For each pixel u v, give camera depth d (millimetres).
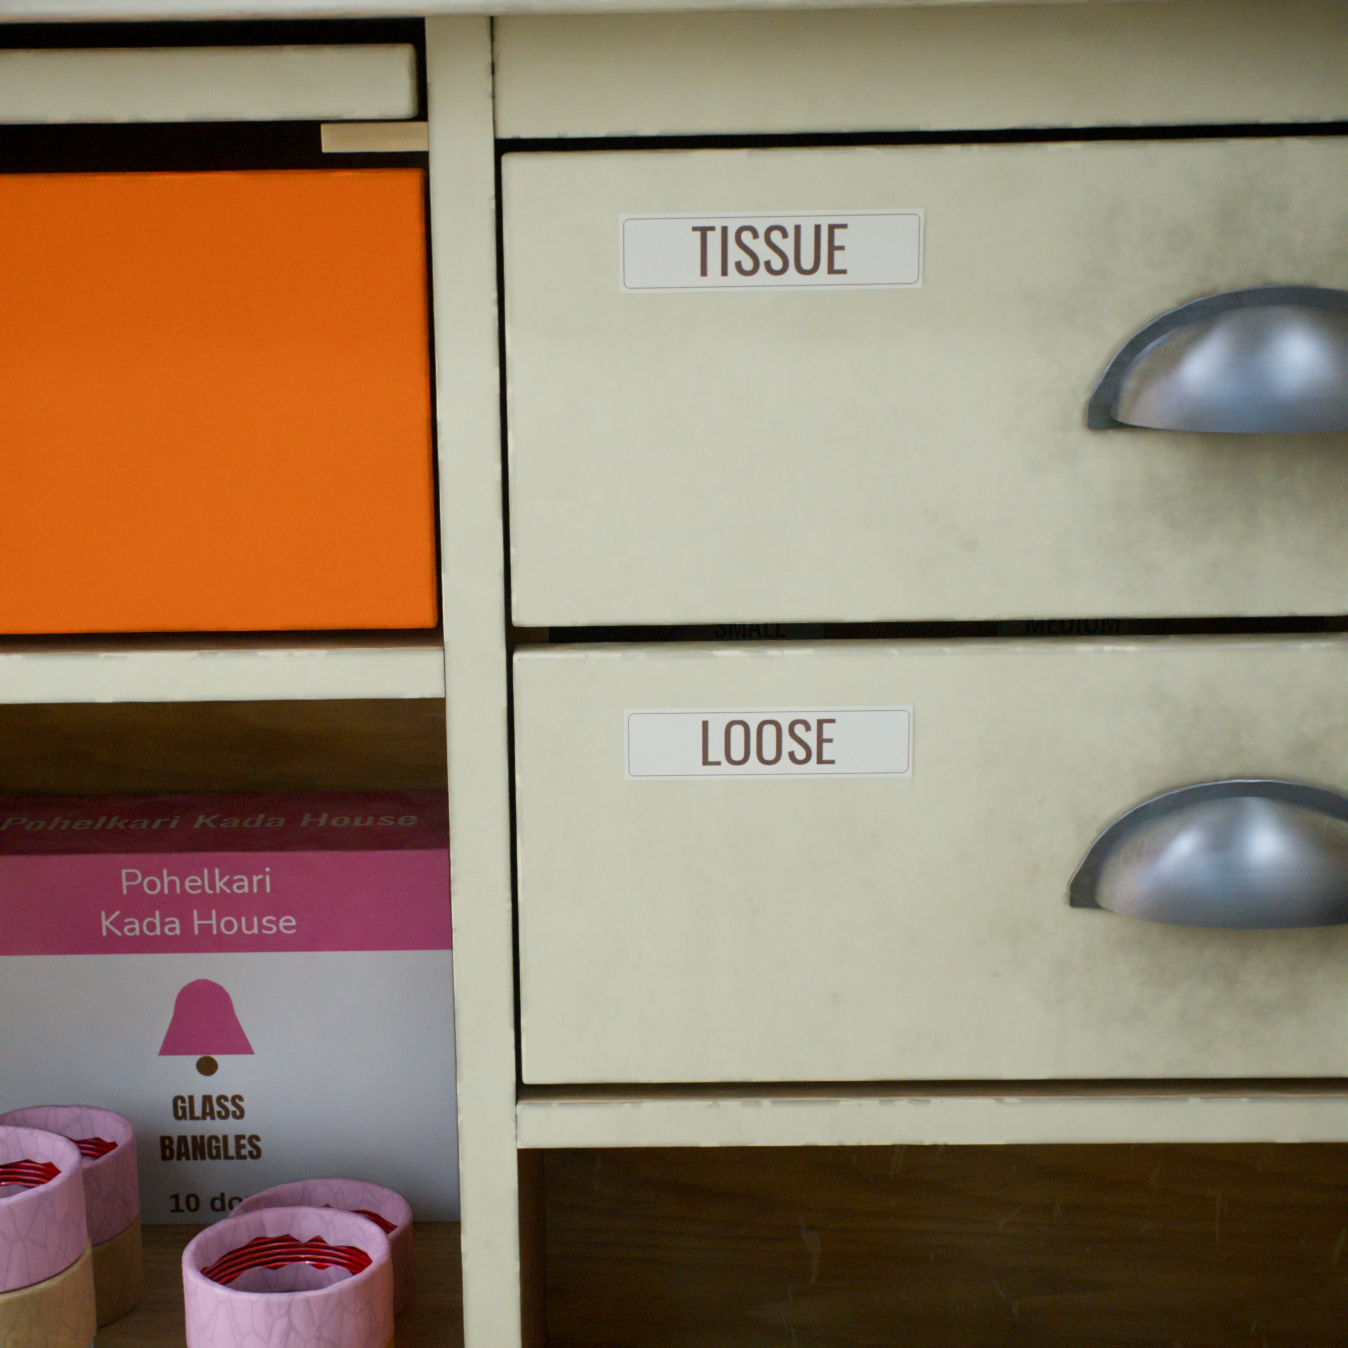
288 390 727
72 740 1082
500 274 745
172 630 747
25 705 1079
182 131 1015
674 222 713
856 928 768
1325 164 707
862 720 750
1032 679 746
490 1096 784
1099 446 728
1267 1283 1141
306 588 742
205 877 998
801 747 753
